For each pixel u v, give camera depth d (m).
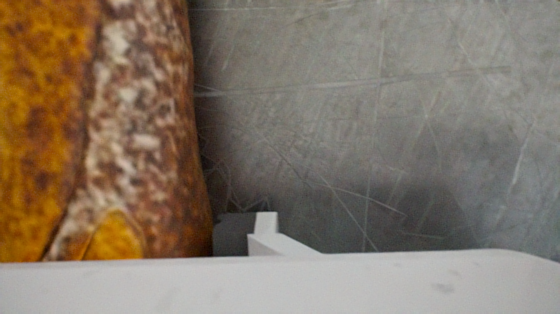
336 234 0.193
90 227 0.158
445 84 0.184
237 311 0.112
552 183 0.182
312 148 0.192
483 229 0.186
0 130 0.157
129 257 0.160
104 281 0.124
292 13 0.189
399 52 0.186
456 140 0.185
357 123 0.189
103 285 0.122
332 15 0.188
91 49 0.156
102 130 0.159
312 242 0.194
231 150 0.195
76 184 0.158
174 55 0.169
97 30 0.157
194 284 0.121
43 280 0.125
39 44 0.154
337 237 0.193
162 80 0.166
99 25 0.158
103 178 0.159
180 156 0.170
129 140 0.161
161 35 0.165
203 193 0.180
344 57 0.188
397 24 0.185
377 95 0.187
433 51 0.184
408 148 0.187
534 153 0.182
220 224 0.173
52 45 0.154
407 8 0.184
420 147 0.187
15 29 0.154
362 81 0.188
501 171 0.184
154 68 0.164
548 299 0.106
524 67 0.181
